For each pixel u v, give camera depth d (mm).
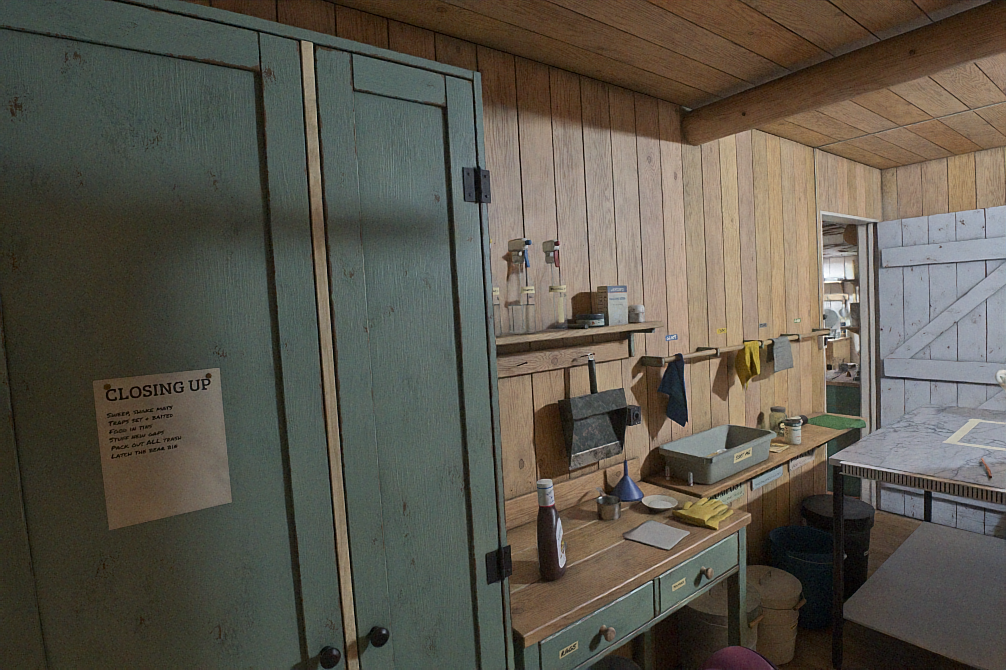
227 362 758
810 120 2374
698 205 2197
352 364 863
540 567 1288
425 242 948
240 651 769
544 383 1698
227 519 759
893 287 3346
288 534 811
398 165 915
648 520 1606
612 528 1567
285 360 800
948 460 1893
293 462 808
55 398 640
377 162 892
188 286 727
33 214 624
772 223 2573
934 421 2438
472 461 1005
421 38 1423
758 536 2527
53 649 636
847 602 2137
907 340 3302
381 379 901
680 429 2135
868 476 1890
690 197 2163
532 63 1656
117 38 666
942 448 2035
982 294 2952
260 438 786
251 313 777
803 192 2771
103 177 666
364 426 876
